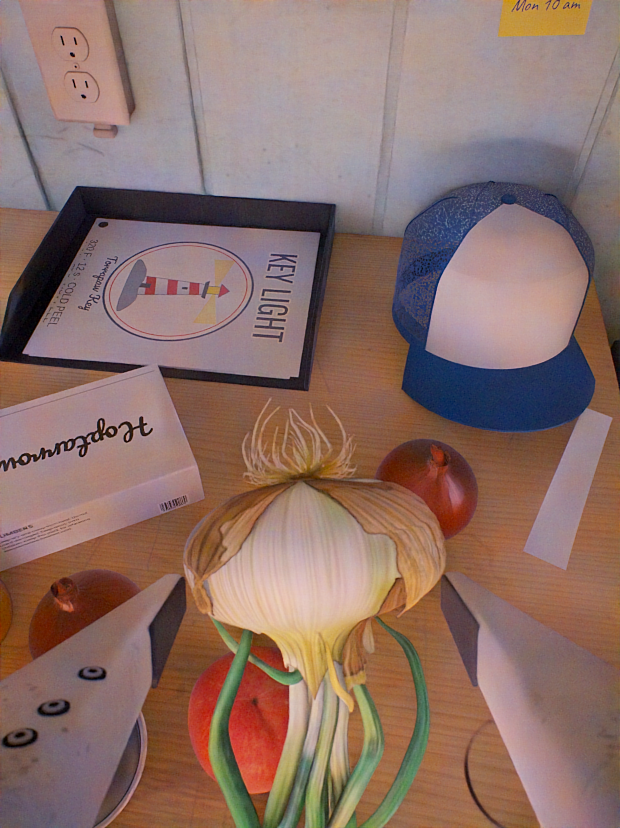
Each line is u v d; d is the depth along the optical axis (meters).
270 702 0.369
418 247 0.581
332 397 0.607
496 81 0.613
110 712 0.101
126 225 0.769
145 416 0.529
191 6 0.597
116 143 0.718
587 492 0.540
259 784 0.362
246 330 0.656
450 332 0.582
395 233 0.760
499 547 0.509
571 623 0.471
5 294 0.701
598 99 0.613
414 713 0.434
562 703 0.092
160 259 0.728
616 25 0.563
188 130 0.694
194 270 0.716
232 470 0.556
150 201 0.759
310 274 0.710
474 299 0.550
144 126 0.698
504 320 0.556
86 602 0.401
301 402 0.603
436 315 0.581
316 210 0.739
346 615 0.131
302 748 0.153
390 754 0.418
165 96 0.668
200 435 0.580
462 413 0.570
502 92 0.620
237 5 0.591
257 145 0.697
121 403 0.538
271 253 0.733
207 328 0.658
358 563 0.126
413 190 0.714
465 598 0.138
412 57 0.606
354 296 0.695
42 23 0.591
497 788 0.406
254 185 0.736
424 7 0.572
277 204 0.739
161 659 0.131
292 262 0.723
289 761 0.153
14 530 0.468
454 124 0.650
